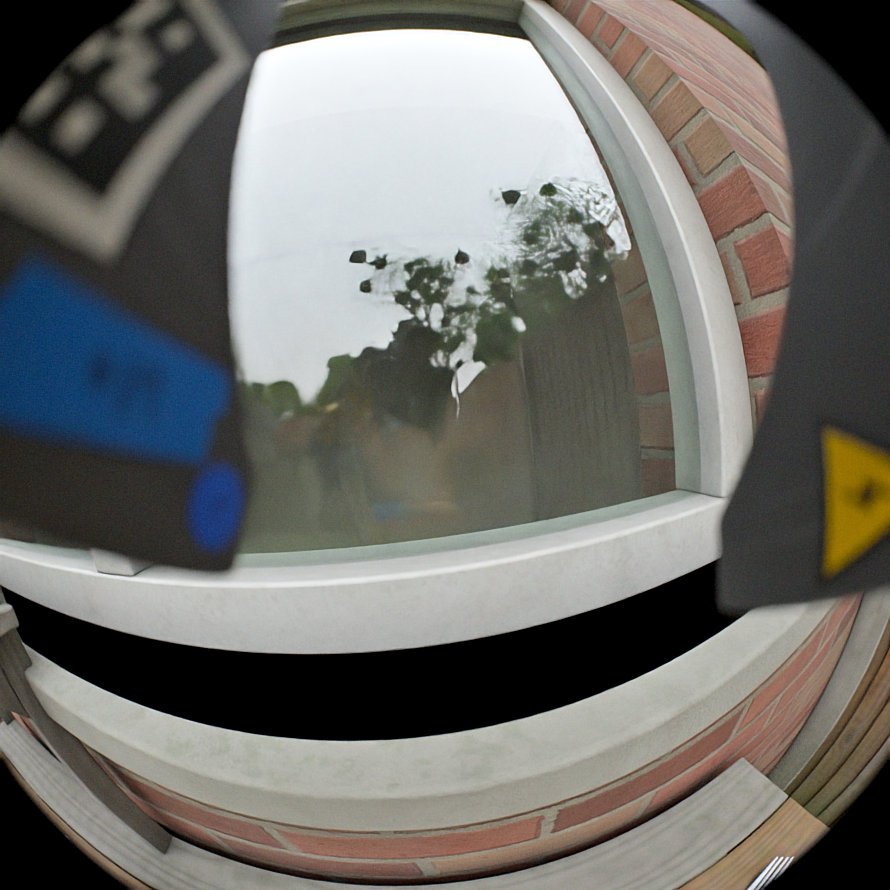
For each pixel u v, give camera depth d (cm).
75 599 16.1
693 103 14.9
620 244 38.5
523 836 13.6
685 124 17.9
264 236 129.1
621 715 11.2
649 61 15.4
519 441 167.2
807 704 21.9
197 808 10.3
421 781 9.3
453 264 160.6
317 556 24.1
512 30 30.0
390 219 139.4
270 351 151.2
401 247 157.1
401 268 157.5
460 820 9.0
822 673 21.3
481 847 13.2
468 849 13.1
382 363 158.2
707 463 24.9
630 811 15.1
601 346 95.1
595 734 10.5
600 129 25.9
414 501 162.0
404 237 157.0
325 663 18.6
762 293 19.0
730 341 22.8
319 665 18.3
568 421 125.4
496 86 30.2
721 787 13.0
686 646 14.5
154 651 16.2
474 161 101.9
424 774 9.7
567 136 40.2
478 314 162.9
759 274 18.6
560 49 22.6
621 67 20.0
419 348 160.0
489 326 163.7
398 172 105.2
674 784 15.7
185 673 14.8
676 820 12.0
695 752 15.4
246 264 147.0
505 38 29.9
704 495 25.5
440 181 114.2
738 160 14.6
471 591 20.4
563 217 97.9
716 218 21.1
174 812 9.8
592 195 40.7
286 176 92.7
